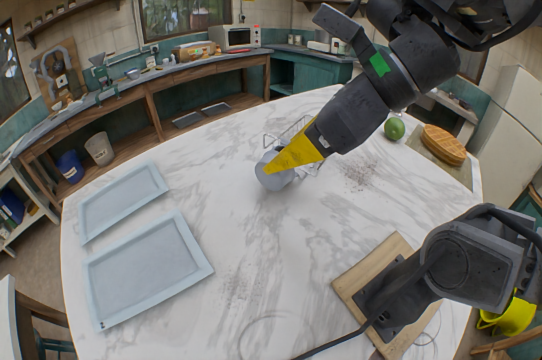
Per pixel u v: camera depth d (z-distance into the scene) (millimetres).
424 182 334
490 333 396
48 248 901
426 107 1208
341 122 127
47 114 945
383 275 196
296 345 156
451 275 83
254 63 1780
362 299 177
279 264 229
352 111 127
